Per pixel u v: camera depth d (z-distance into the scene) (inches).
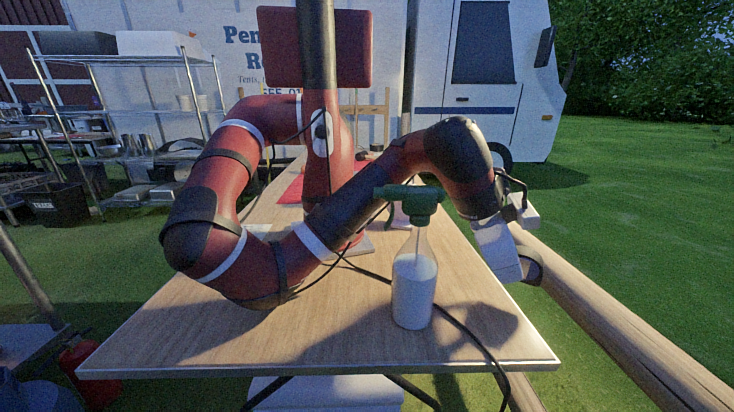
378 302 19.85
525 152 118.26
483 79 105.68
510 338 16.87
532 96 108.81
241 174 17.70
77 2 94.90
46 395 28.10
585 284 20.30
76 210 92.93
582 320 19.66
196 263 13.35
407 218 31.54
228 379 42.64
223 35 99.49
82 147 203.03
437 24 98.07
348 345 16.40
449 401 39.12
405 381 28.10
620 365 17.06
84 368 15.09
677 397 13.64
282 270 16.90
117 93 107.14
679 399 13.55
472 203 16.33
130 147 92.95
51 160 103.29
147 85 105.95
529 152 118.30
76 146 199.45
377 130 114.92
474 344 16.46
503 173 16.31
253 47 101.24
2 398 24.43
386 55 103.40
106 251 78.27
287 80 22.90
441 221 32.92
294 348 16.20
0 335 41.78
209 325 17.85
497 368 15.52
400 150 19.75
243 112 22.63
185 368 15.12
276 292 16.94
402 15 98.22
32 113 193.62
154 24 97.71
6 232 36.27
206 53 101.73
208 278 14.13
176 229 13.40
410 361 15.43
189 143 115.71
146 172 120.62
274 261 16.87
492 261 15.54
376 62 104.32
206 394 40.49
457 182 15.77
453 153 14.98
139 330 17.46
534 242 26.15
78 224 93.91
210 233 13.71
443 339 16.80
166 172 111.45
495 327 17.68
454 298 20.25
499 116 111.78
